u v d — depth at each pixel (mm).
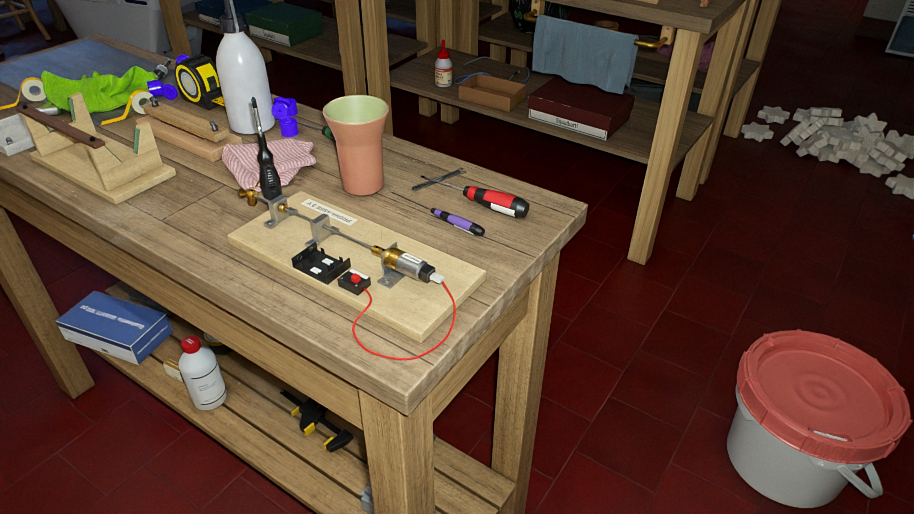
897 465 1501
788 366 1422
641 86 2527
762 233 2221
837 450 1230
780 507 1415
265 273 783
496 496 1210
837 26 3913
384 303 720
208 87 1118
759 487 1431
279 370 851
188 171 970
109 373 1700
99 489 1435
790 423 1262
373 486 826
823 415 1318
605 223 2260
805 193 2425
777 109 2916
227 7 961
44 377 1687
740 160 2617
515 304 910
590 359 1754
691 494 1438
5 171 984
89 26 3098
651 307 1920
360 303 721
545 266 913
